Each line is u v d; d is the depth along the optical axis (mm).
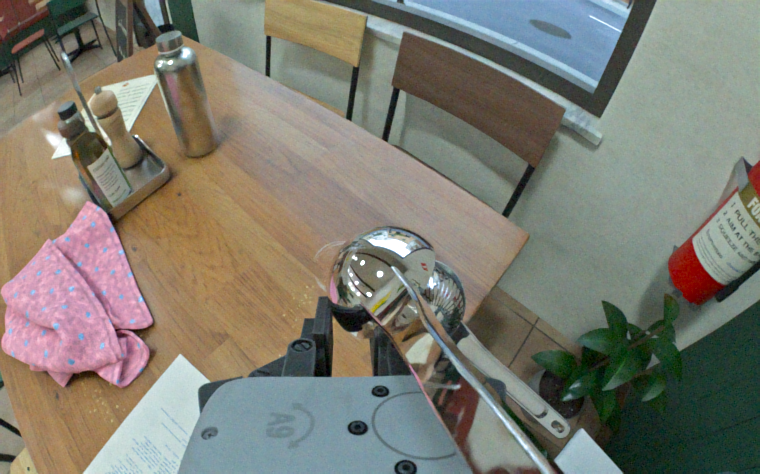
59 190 507
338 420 92
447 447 82
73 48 2747
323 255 468
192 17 1600
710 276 533
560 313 1164
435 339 102
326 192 534
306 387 108
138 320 381
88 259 419
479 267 473
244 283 434
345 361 386
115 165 441
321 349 151
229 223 488
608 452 842
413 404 100
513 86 726
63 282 349
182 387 347
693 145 553
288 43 1260
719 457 410
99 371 324
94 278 407
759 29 309
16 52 1905
